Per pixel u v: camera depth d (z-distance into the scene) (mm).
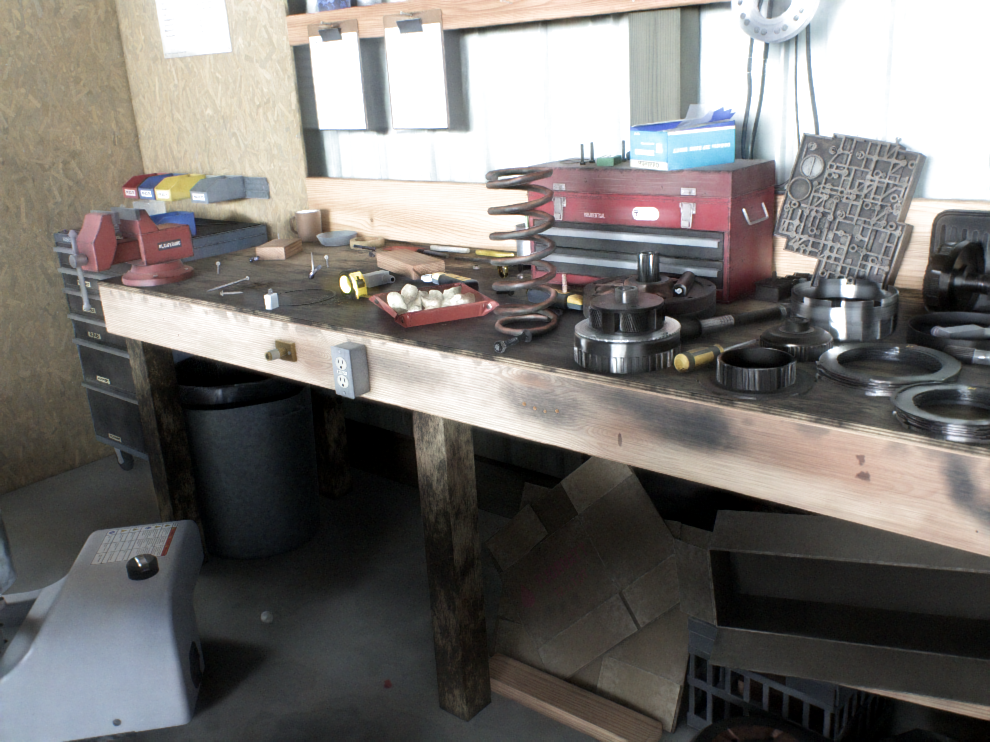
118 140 3608
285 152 3106
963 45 1859
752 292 1997
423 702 2177
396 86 2687
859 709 1869
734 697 1929
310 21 2854
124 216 2438
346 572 2775
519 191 2512
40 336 3492
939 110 1920
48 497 3427
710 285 1813
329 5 2815
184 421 2763
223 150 3327
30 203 3389
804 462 1334
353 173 3126
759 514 1739
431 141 2871
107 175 3596
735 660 1705
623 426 1528
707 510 2157
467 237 2681
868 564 1730
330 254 2748
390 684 2240
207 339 2287
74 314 3406
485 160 2743
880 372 1459
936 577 1678
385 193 2850
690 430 1445
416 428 1929
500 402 1695
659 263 1994
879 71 1973
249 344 2174
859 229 1905
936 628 1657
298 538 2931
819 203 1952
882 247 1880
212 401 2673
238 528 2839
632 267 2020
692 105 2234
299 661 2361
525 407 1659
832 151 1929
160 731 2134
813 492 1338
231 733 2113
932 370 1453
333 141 3153
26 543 3081
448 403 1786
